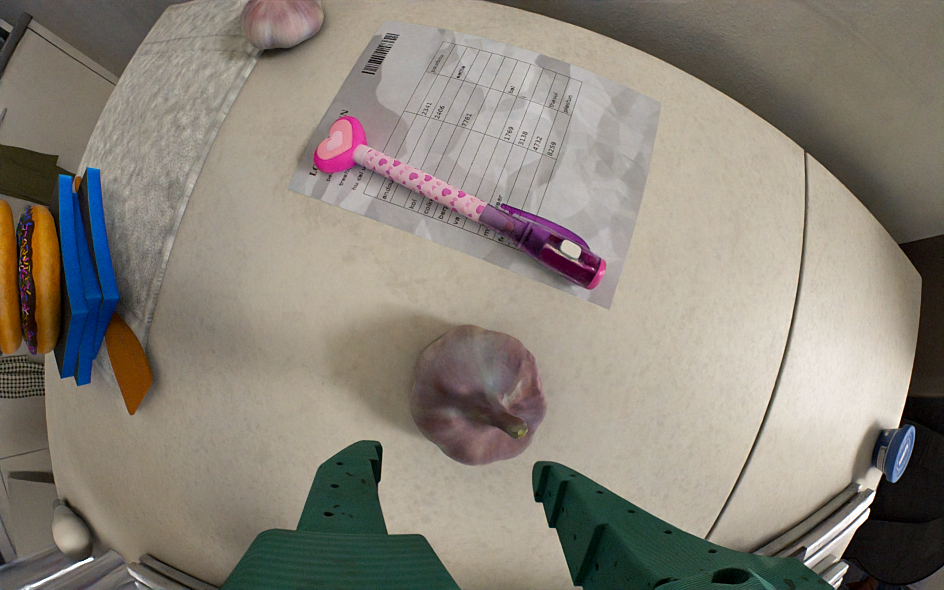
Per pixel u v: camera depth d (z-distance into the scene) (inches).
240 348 6.52
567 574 5.62
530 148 6.50
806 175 6.10
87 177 5.80
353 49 7.03
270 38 6.23
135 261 6.80
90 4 7.79
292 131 6.91
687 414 5.82
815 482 5.20
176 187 6.88
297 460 6.23
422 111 6.71
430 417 4.66
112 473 6.50
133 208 6.97
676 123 6.38
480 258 6.36
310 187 6.71
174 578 5.54
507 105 6.61
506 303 6.27
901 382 5.02
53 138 15.47
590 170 6.39
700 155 6.28
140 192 6.98
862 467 4.95
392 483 6.08
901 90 2.60
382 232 6.53
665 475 5.72
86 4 7.63
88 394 6.81
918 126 2.73
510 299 6.27
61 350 4.91
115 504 6.40
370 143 6.71
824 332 5.65
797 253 5.90
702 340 5.94
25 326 3.47
